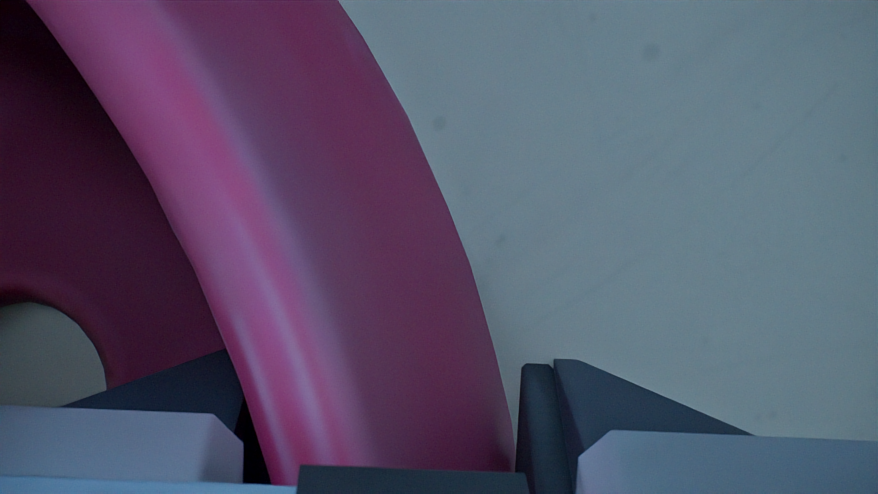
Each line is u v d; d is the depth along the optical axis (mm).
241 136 125
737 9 244
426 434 135
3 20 247
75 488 100
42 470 111
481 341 153
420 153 155
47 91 247
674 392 249
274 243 124
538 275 251
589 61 248
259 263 124
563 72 249
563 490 133
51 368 263
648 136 247
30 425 116
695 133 246
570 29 248
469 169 252
